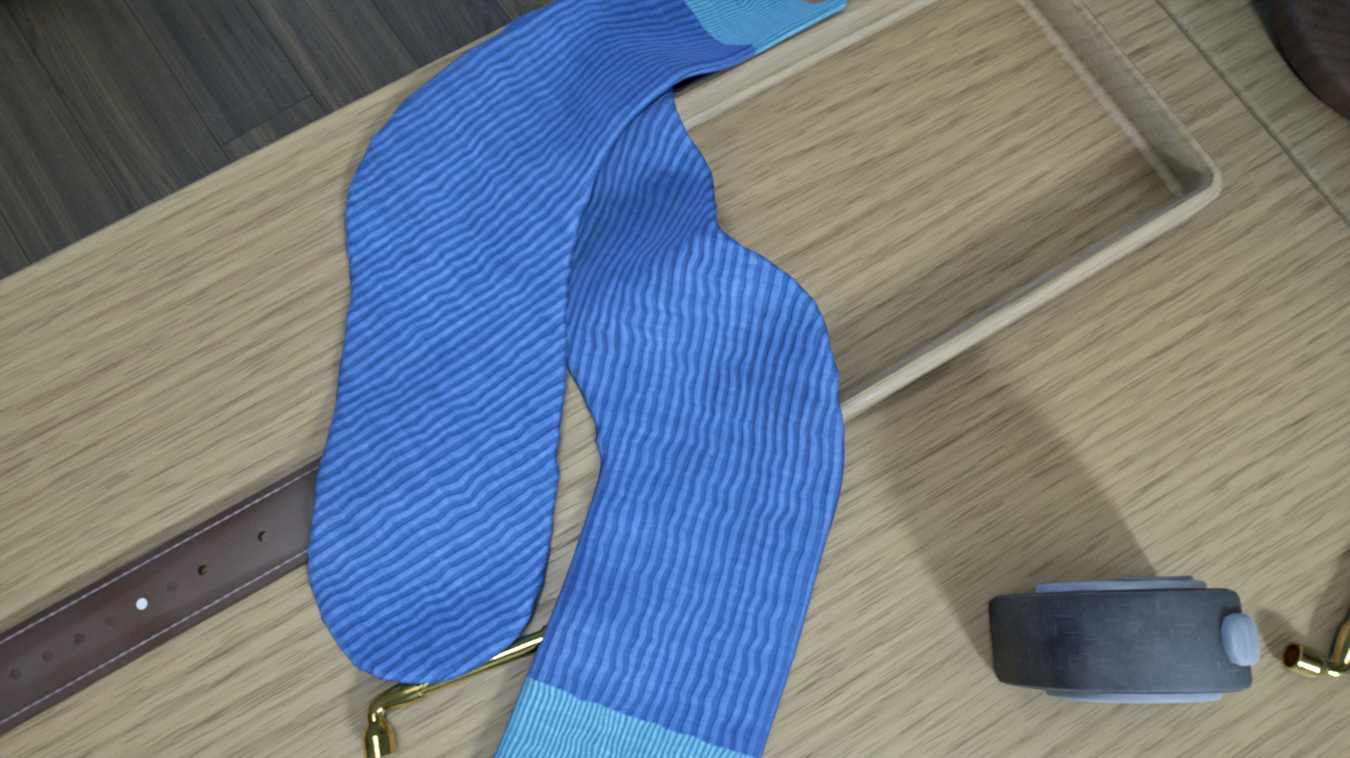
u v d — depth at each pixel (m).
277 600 0.353
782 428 0.351
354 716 0.343
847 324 0.373
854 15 0.390
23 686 0.342
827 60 0.403
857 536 0.359
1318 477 0.365
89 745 0.340
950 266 0.379
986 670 0.347
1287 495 0.363
